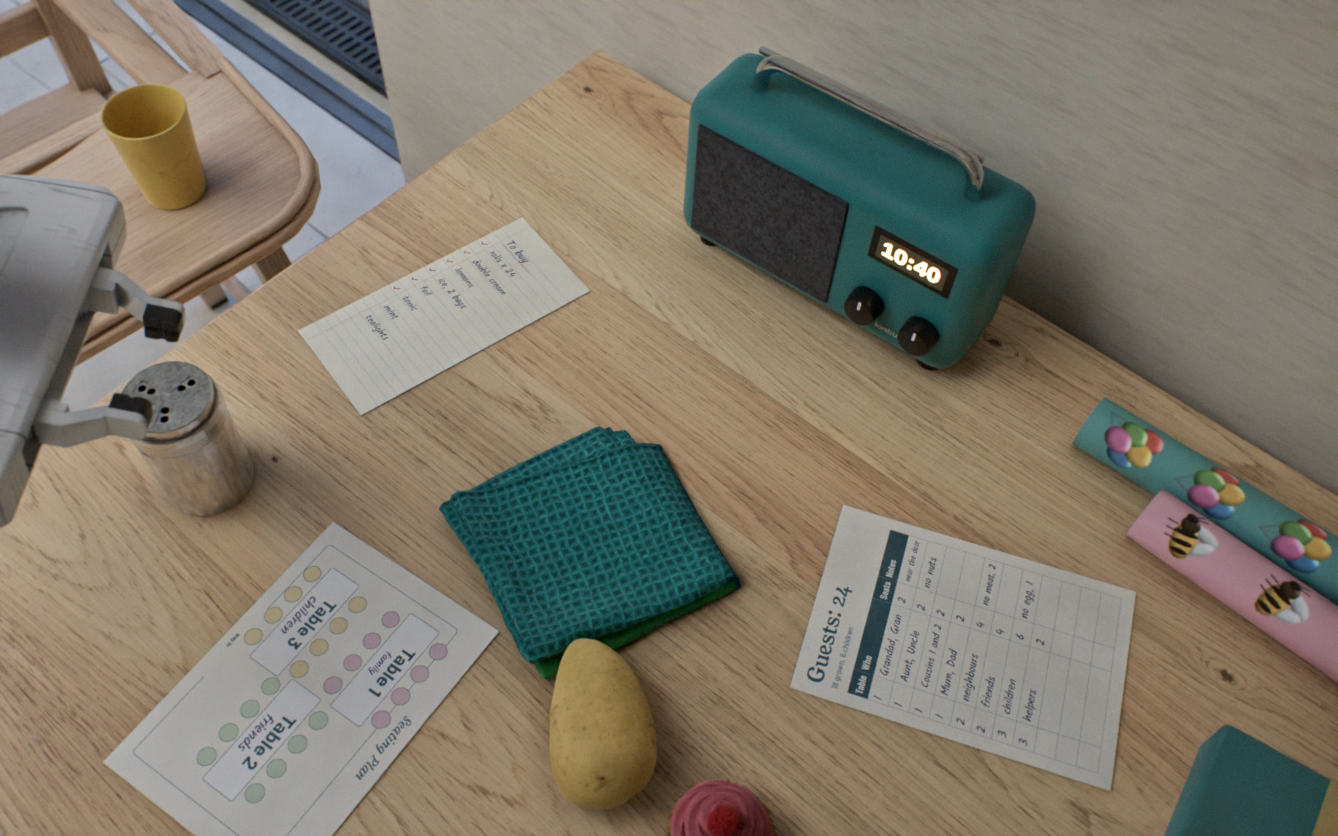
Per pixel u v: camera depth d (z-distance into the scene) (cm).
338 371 92.2
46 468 86.8
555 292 97.2
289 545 84.0
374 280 97.5
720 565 81.8
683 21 108.5
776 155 86.5
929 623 82.0
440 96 146.2
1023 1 83.8
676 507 84.7
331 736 76.4
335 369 92.3
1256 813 65.5
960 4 87.5
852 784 75.8
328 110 218.1
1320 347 85.5
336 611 81.2
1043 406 92.5
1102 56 82.4
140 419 59.4
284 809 73.8
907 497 87.6
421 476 87.4
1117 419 87.3
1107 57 82.2
